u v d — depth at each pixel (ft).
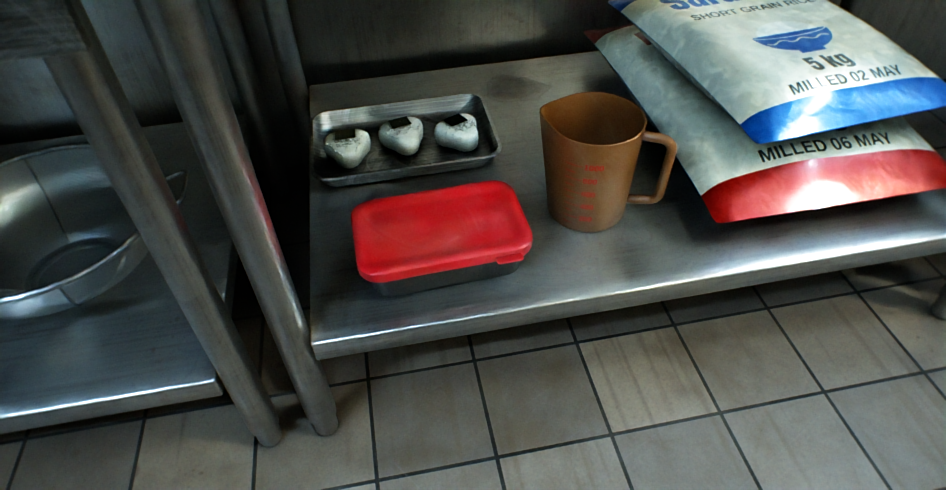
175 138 3.352
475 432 2.659
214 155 1.609
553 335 3.010
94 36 1.403
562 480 2.498
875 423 2.634
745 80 2.449
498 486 2.488
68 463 2.604
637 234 2.541
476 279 2.365
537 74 3.465
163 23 1.360
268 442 2.592
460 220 2.373
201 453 2.621
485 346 2.975
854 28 2.687
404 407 2.753
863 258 2.476
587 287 2.346
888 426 2.623
